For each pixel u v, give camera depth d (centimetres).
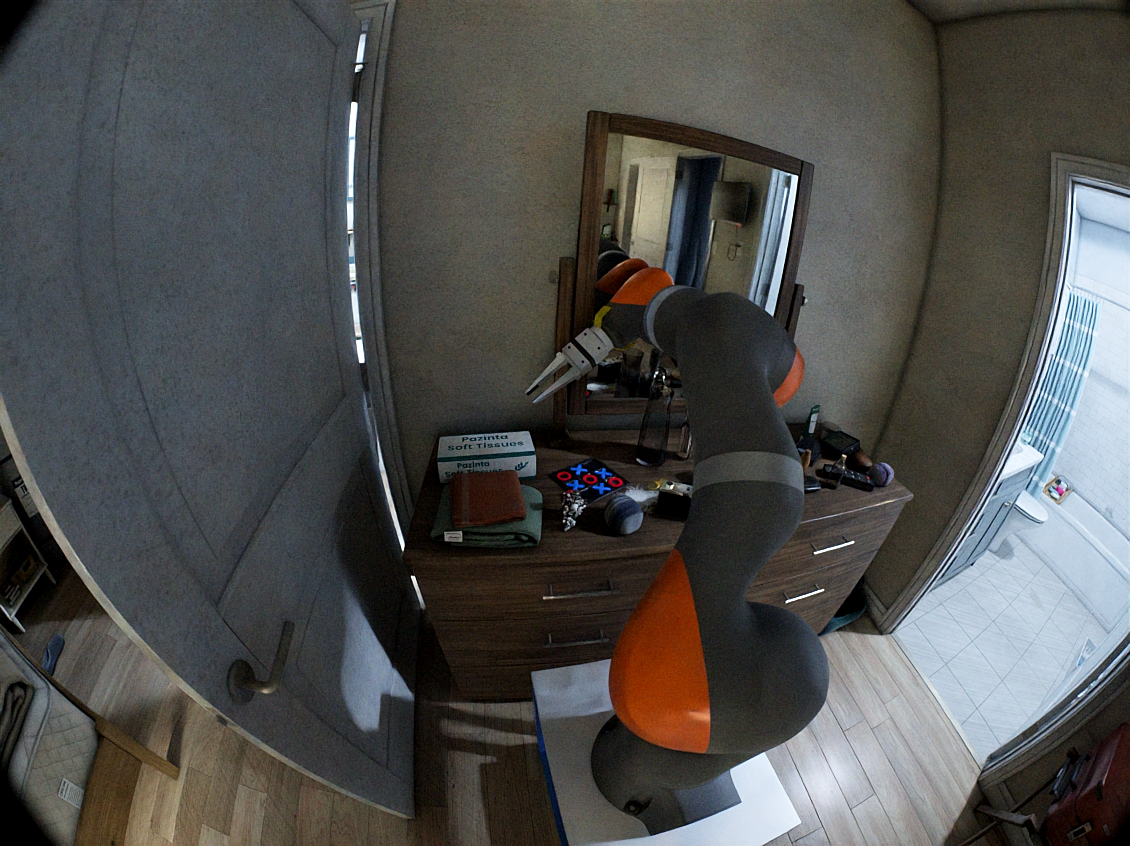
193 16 11.6
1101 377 117.3
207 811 35.3
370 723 65.1
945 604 133.3
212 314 34.4
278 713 34.4
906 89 76.4
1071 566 108.4
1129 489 82.4
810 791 72.3
